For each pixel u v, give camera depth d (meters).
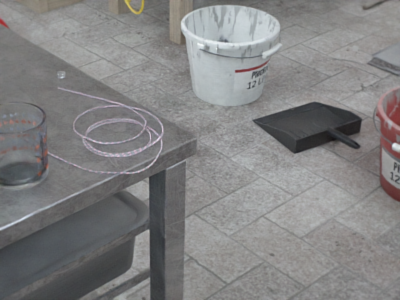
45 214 0.950
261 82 2.408
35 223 0.945
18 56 1.300
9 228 0.919
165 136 1.094
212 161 2.143
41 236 1.138
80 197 0.981
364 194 2.025
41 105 1.161
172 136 1.095
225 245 1.840
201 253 1.814
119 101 1.177
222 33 2.524
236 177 2.080
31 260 1.092
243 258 1.802
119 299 1.675
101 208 1.199
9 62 1.280
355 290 1.718
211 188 2.035
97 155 1.048
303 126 2.304
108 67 2.615
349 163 2.148
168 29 2.887
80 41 2.784
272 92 2.487
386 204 1.990
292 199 2.001
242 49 2.265
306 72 2.611
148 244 1.838
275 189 2.037
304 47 2.777
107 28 2.884
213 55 2.273
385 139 1.900
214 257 1.803
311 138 2.188
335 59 2.695
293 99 2.451
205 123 2.316
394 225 1.917
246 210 1.958
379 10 3.080
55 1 3.014
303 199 2.002
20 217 0.929
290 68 2.634
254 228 1.897
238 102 2.398
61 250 1.112
